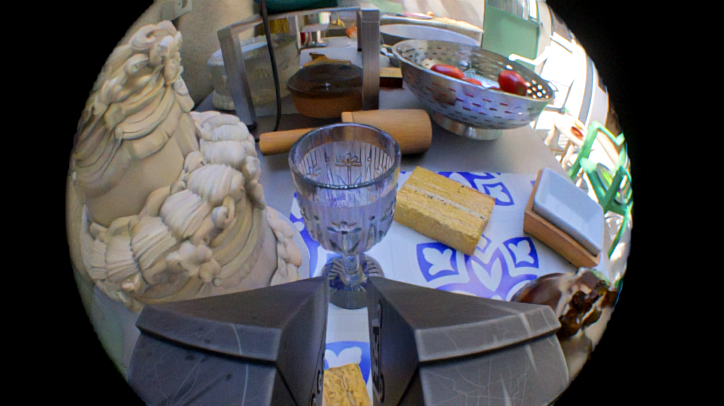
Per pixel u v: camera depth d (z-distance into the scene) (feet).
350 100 1.372
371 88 1.226
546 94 1.059
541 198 0.780
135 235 0.325
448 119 1.317
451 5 7.084
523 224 0.825
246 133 0.527
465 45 1.454
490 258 0.795
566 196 0.823
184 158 0.423
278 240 0.790
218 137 0.495
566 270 0.718
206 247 0.399
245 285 0.569
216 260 0.449
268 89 1.600
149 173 0.351
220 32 0.948
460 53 1.496
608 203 2.222
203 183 0.401
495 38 7.844
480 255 0.806
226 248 0.472
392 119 1.040
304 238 0.885
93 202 0.289
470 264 0.787
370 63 1.127
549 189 0.874
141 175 0.338
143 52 0.241
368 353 0.624
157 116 0.328
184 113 0.417
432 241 0.857
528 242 0.822
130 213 0.348
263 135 1.075
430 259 0.811
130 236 0.330
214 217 0.401
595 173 2.767
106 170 0.271
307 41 4.367
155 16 0.924
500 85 1.256
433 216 0.819
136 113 0.287
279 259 0.731
